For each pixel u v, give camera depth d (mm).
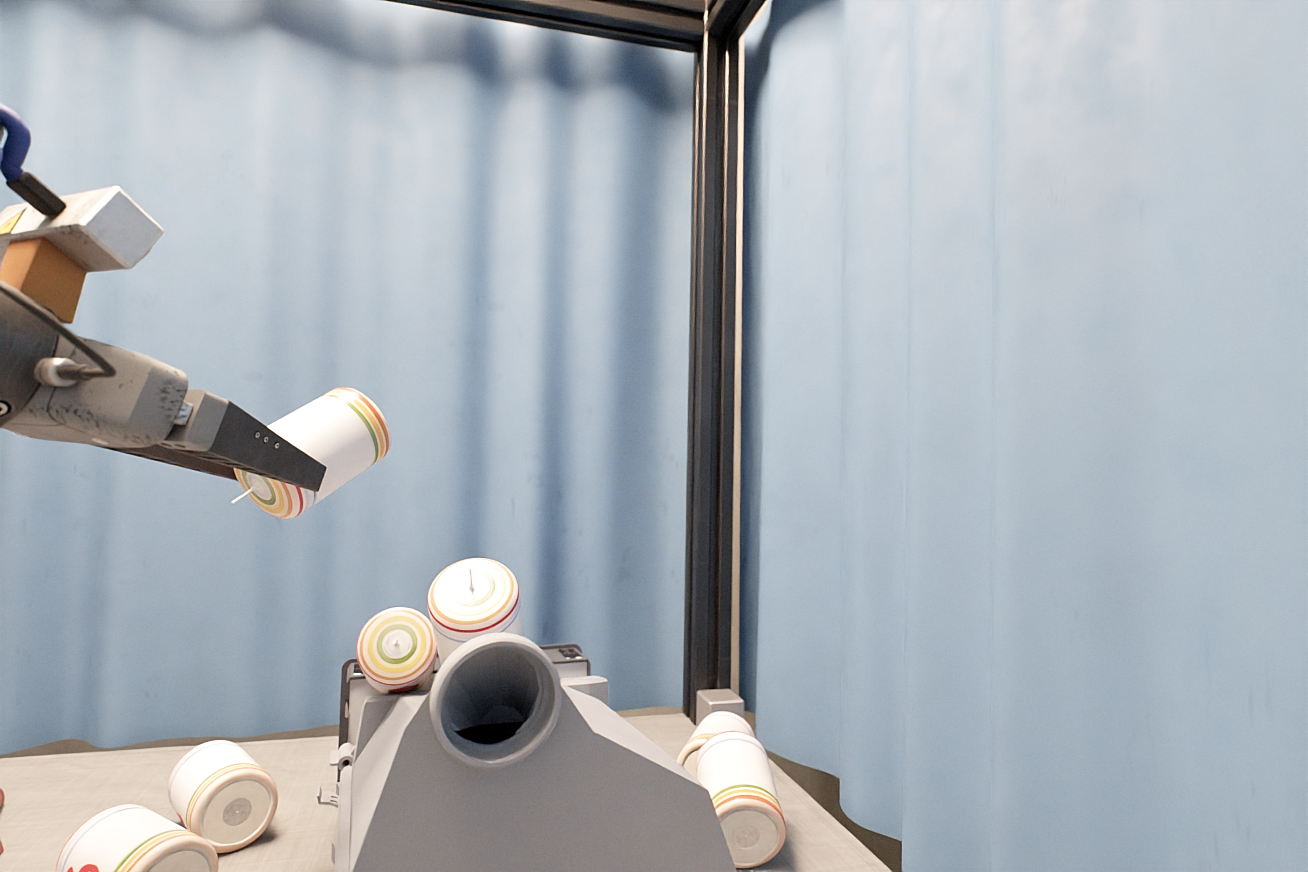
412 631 503
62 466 673
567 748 328
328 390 736
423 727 307
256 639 696
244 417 348
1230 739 297
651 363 823
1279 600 276
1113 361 358
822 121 664
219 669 691
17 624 645
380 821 299
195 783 488
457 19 773
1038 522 384
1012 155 406
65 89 677
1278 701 275
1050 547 379
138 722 669
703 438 759
